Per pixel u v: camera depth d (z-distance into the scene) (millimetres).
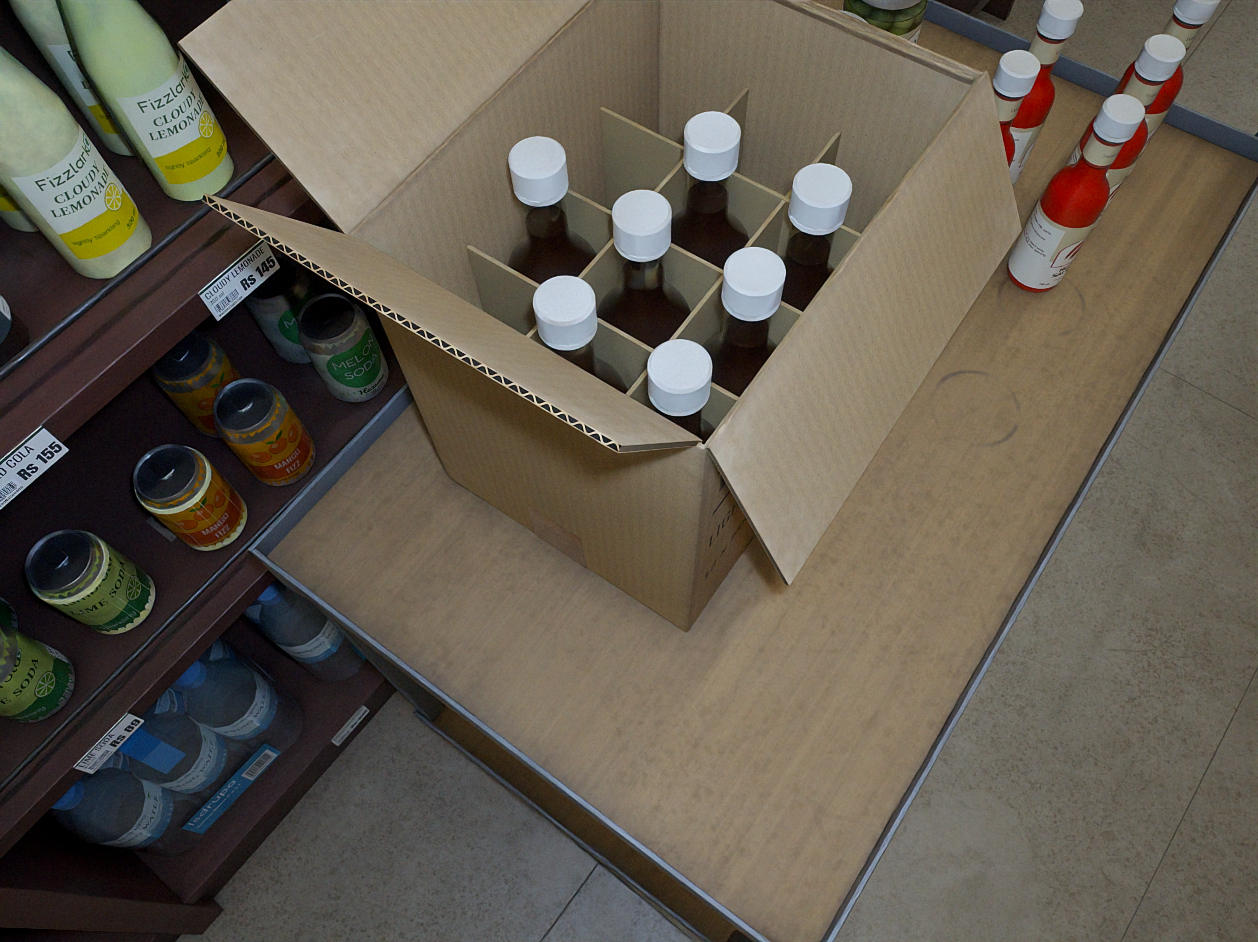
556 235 660
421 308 412
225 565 873
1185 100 1916
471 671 695
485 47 546
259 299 919
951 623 704
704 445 449
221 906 1291
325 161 497
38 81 557
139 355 643
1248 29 2002
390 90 514
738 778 658
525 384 368
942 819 1322
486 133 564
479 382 554
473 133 553
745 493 472
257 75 472
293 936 1273
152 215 685
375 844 1323
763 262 513
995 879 1287
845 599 714
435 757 1373
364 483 765
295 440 907
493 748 1205
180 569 918
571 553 718
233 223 680
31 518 945
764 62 641
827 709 678
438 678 694
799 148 682
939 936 1258
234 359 1024
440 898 1290
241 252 668
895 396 555
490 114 557
